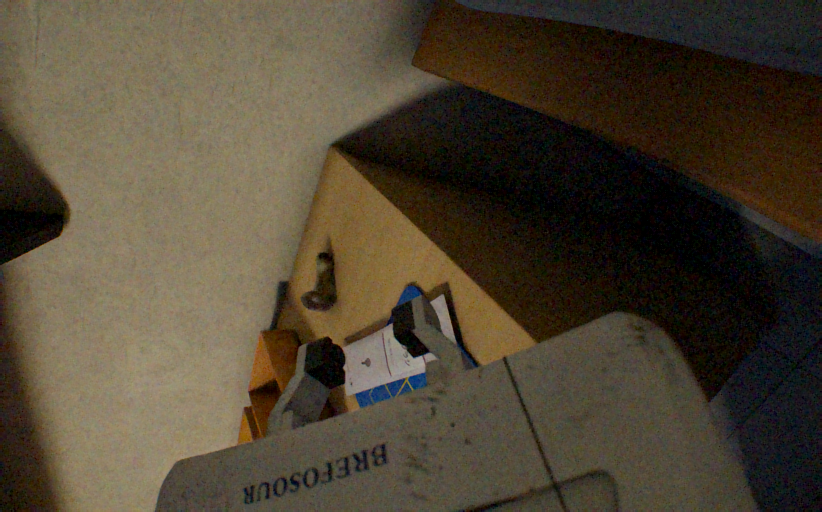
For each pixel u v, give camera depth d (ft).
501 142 1.809
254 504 0.364
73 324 1.198
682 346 0.997
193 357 1.568
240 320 1.597
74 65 0.837
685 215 2.836
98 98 0.915
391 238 1.015
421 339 0.453
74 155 0.952
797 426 2.078
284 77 1.173
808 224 0.449
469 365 0.422
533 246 1.303
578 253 1.488
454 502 0.284
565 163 2.150
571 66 0.790
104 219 1.095
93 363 1.317
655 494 0.216
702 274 2.674
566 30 0.801
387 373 0.942
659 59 0.634
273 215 1.421
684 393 0.246
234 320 1.581
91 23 0.809
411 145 1.566
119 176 1.059
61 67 0.822
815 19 0.255
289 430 0.423
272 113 1.218
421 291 0.901
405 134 1.523
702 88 0.574
